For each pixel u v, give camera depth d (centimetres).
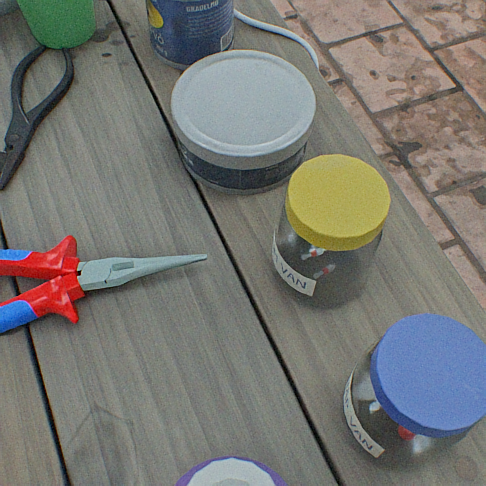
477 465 36.1
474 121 150.6
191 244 43.6
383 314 41.1
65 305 38.3
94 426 36.7
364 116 150.5
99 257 42.8
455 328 30.8
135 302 41.1
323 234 33.6
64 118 49.6
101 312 40.6
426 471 35.9
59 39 52.5
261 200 45.8
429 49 164.3
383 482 35.5
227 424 37.0
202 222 44.6
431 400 28.8
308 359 39.3
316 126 49.9
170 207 45.2
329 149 48.6
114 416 37.0
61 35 52.2
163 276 42.2
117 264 40.4
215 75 45.8
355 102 152.9
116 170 46.9
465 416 28.4
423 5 173.6
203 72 46.0
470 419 28.4
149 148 48.2
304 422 37.2
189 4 47.0
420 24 169.2
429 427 28.2
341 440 36.7
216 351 39.4
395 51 163.2
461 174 141.7
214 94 44.8
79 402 37.4
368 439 32.9
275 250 39.2
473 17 171.4
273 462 35.9
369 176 35.7
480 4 174.5
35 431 36.5
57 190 45.8
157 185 46.3
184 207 45.3
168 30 49.6
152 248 43.3
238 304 41.2
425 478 35.6
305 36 165.4
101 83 51.8
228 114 43.8
